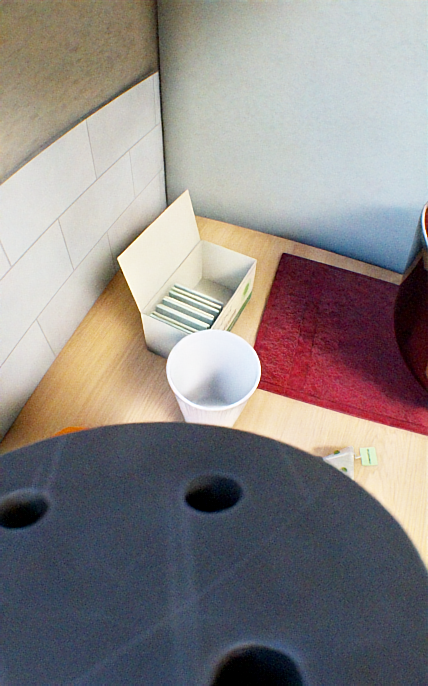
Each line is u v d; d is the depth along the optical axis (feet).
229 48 1.344
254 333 1.582
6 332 1.163
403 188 1.529
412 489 1.200
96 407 1.379
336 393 1.409
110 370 1.471
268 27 1.228
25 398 1.365
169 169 1.923
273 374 1.455
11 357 1.223
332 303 1.666
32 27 0.833
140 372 1.468
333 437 1.321
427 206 1.112
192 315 1.400
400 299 1.245
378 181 1.555
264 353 1.510
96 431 0.188
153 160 1.740
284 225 1.936
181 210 1.411
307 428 1.342
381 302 1.677
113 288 1.717
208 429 0.185
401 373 1.457
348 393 1.409
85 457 0.168
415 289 1.097
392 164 1.469
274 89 1.420
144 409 1.379
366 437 1.319
